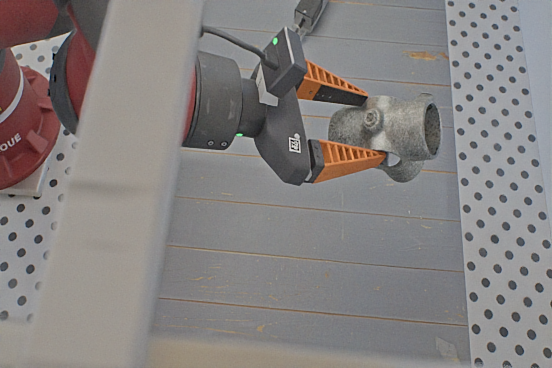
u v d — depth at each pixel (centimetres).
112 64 23.8
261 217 98.3
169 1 25.4
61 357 18.7
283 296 92.5
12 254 94.6
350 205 99.7
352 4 119.4
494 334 90.8
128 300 19.6
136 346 19.2
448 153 104.6
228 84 60.3
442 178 102.4
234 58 112.7
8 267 93.6
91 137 22.3
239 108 60.9
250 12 117.9
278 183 101.2
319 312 91.5
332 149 68.0
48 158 101.2
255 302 92.0
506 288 94.1
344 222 98.3
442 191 101.3
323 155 67.6
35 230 96.5
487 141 106.0
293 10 118.4
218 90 59.6
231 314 91.0
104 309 19.5
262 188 100.7
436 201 100.4
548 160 101.0
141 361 19.9
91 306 19.5
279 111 65.1
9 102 93.3
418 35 116.3
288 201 99.7
